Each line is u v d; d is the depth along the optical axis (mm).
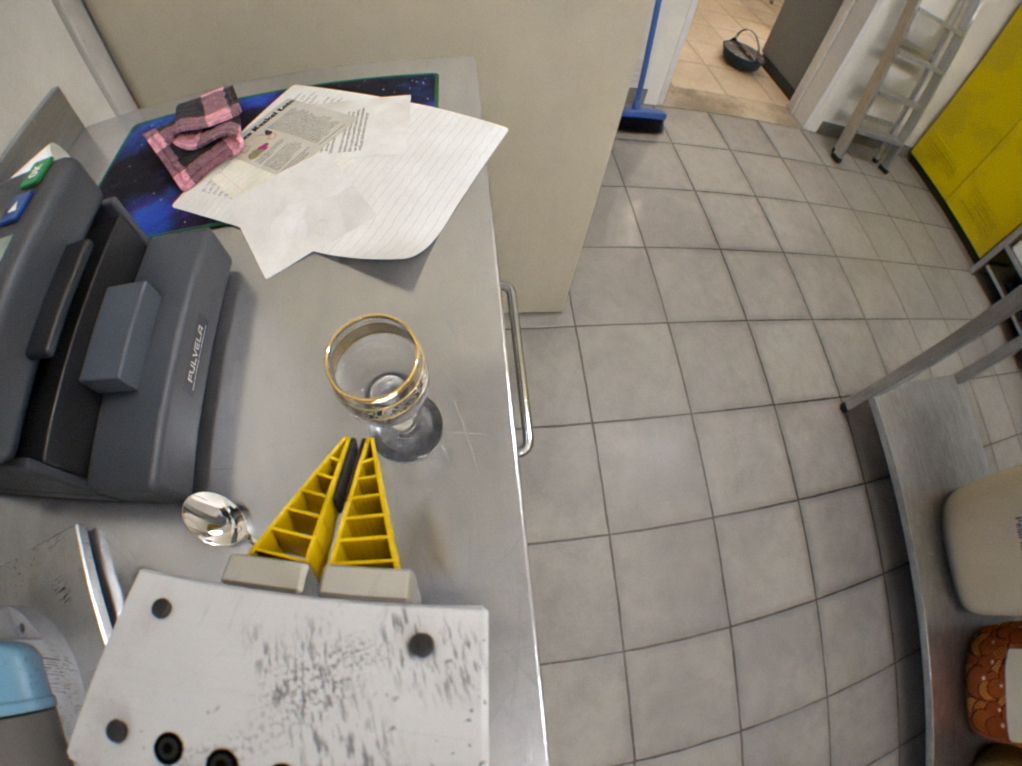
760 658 962
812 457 1199
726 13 2576
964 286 1601
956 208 1716
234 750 70
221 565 245
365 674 90
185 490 244
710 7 2588
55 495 230
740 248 1512
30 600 197
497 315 329
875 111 1759
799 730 871
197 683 80
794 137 1889
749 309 1401
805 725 876
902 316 1464
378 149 394
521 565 260
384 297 330
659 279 1422
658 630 995
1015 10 942
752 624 1001
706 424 1226
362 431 288
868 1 1239
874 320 1438
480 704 86
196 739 69
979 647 747
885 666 931
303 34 527
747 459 1188
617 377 1269
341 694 85
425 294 333
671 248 1482
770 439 1217
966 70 1368
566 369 1269
